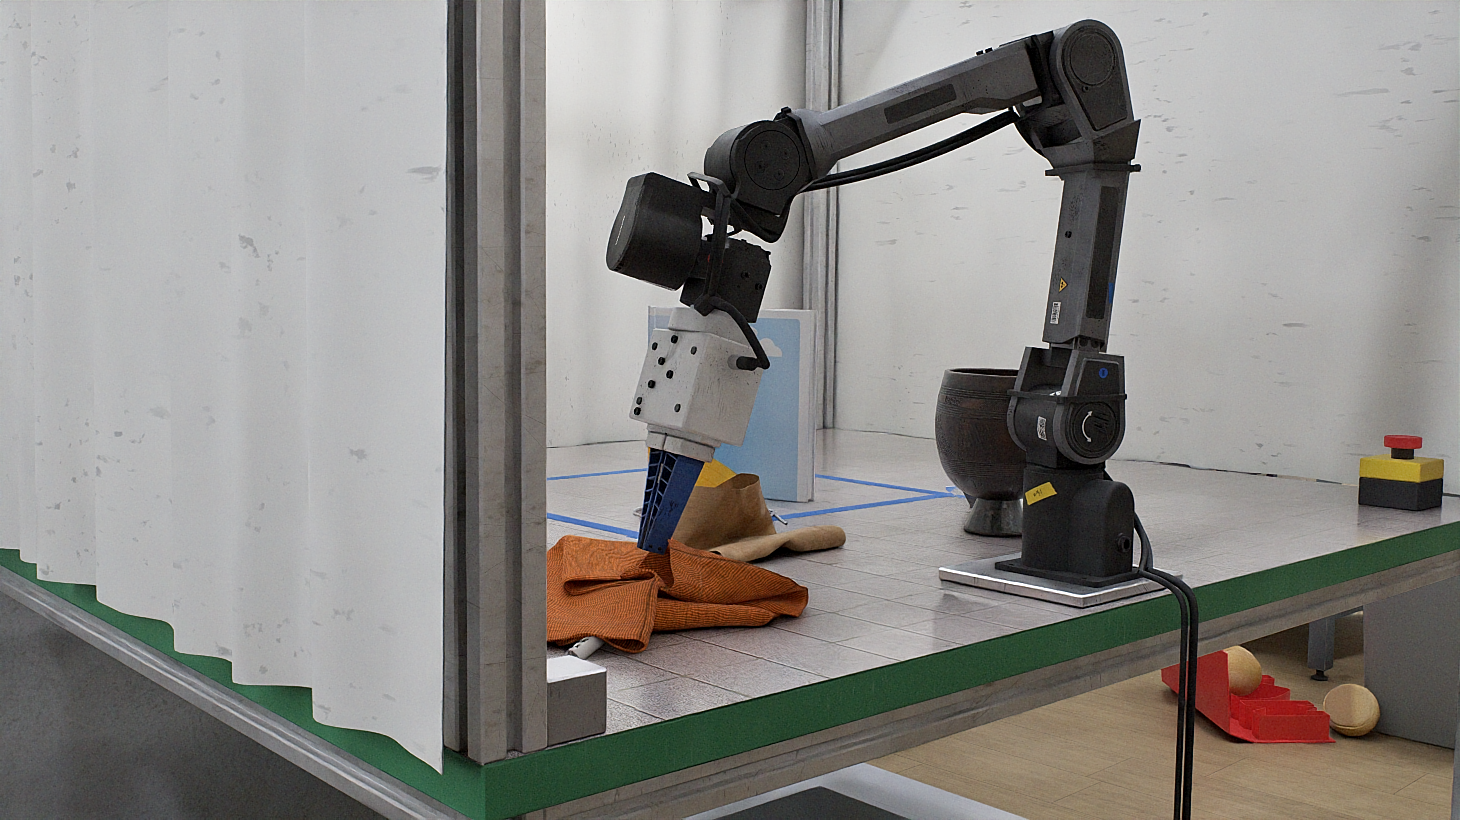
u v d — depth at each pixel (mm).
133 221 987
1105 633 1078
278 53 812
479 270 692
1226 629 1235
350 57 731
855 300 2428
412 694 727
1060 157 1158
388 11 714
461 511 722
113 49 983
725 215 997
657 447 1048
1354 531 1442
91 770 1810
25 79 1166
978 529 1396
